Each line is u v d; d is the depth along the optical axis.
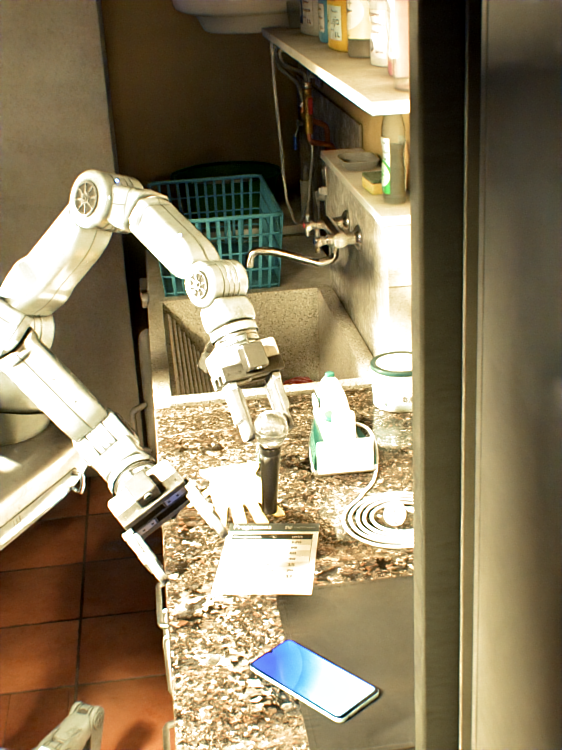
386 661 1.477
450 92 0.647
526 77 0.530
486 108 0.598
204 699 1.430
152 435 3.280
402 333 2.342
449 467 0.736
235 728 1.375
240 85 3.988
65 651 3.027
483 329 0.641
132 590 3.291
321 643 1.522
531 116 0.528
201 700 1.429
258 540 1.786
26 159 3.516
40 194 3.561
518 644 0.632
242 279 1.605
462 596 0.767
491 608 0.681
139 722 2.739
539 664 0.597
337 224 2.631
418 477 0.744
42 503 1.821
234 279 1.594
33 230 3.600
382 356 2.278
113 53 3.893
